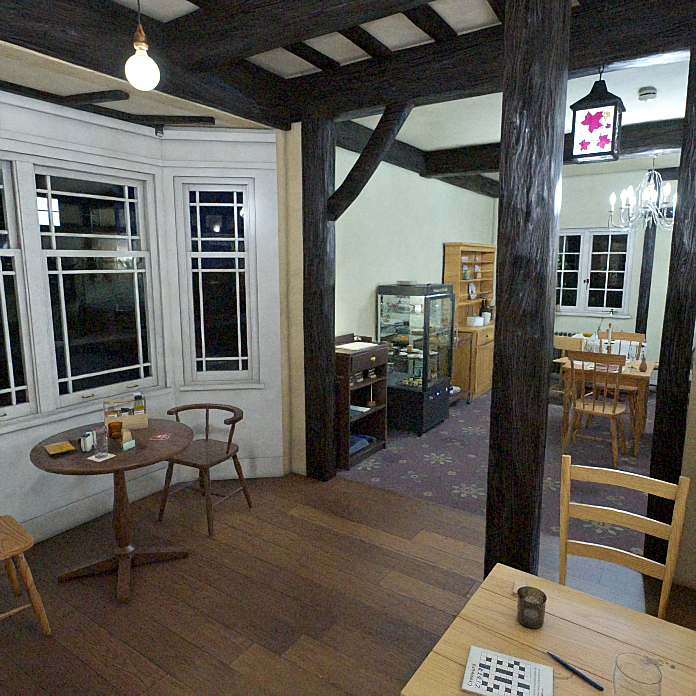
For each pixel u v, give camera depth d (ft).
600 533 10.585
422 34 9.823
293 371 13.175
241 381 12.948
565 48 6.424
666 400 8.645
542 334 6.695
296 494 12.355
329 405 12.876
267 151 12.091
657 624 4.457
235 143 11.969
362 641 7.574
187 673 6.984
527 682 3.814
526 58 6.300
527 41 6.264
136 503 11.893
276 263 12.532
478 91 9.871
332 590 8.748
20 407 9.881
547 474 13.519
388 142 11.033
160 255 12.018
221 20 8.502
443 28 9.315
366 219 15.660
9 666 7.105
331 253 12.340
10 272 9.546
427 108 12.901
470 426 17.456
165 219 12.032
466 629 4.396
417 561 9.595
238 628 7.841
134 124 11.056
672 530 5.670
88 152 10.357
